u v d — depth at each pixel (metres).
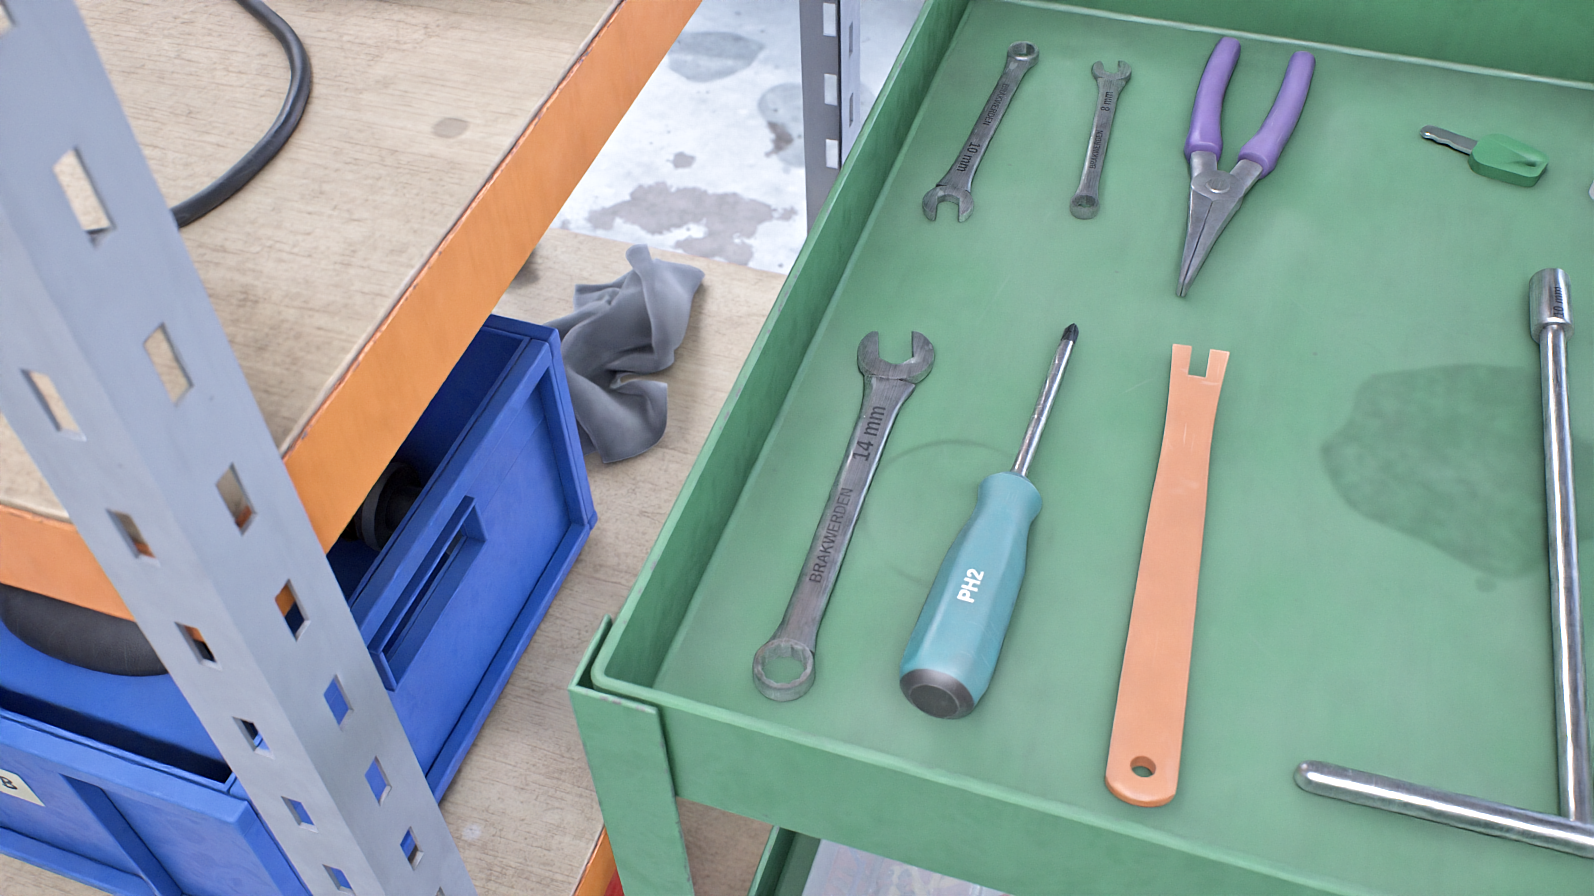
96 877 0.736
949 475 0.563
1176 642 0.501
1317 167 0.680
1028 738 0.486
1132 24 0.763
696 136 2.049
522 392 0.747
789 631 0.510
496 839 0.762
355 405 0.436
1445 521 0.540
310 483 0.422
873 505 0.555
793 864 0.820
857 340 0.614
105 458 0.348
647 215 1.938
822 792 0.451
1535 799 0.466
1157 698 0.485
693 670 0.508
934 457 0.569
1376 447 0.565
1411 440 0.567
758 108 2.088
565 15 0.549
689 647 0.515
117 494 0.360
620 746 0.464
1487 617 0.512
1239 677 0.499
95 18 0.559
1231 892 0.414
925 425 0.581
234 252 0.464
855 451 0.565
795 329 0.583
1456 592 0.519
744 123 2.066
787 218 1.924
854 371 0.602
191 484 0.363
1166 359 0.601
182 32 0.550
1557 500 0.532
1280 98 0.695
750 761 0.451
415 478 0.886
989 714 0.493
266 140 0.492
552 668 0.831
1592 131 0.691
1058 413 0.583
